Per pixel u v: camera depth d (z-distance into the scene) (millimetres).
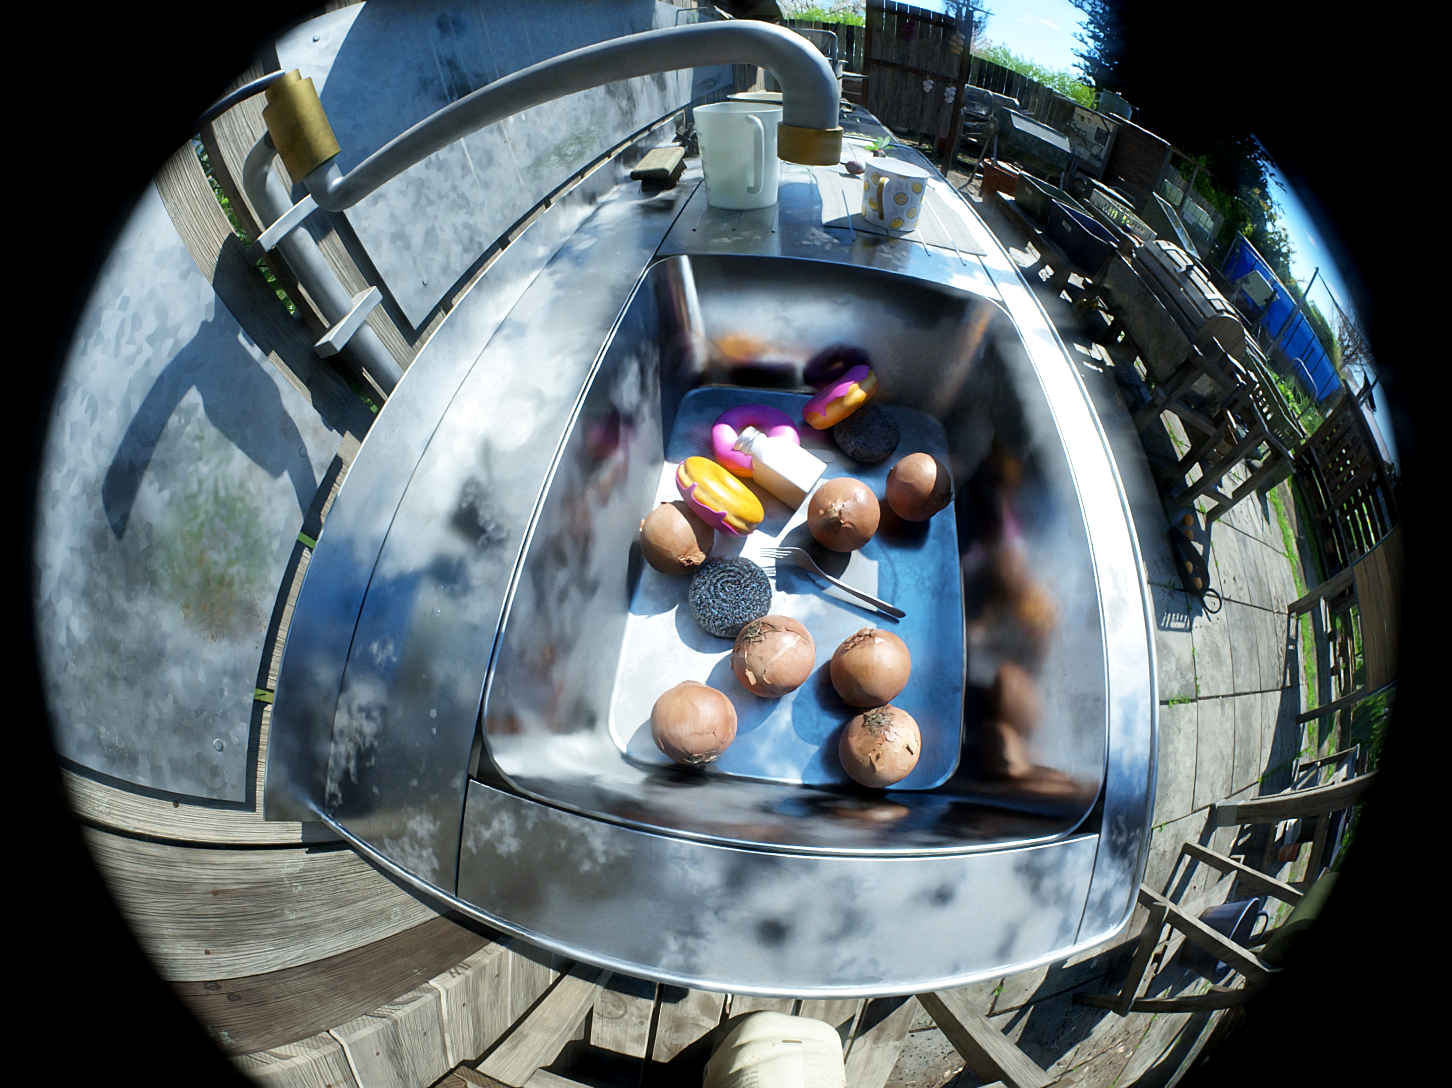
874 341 439
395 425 254
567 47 235
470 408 307
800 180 476
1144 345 890
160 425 68
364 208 160
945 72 1271
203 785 96
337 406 222
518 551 252
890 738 313
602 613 375
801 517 469
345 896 205
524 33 160
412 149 87
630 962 160
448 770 203
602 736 374
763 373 517
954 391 457
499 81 70
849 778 366
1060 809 191
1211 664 908
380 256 201
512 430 291
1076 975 588
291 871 156
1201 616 986
